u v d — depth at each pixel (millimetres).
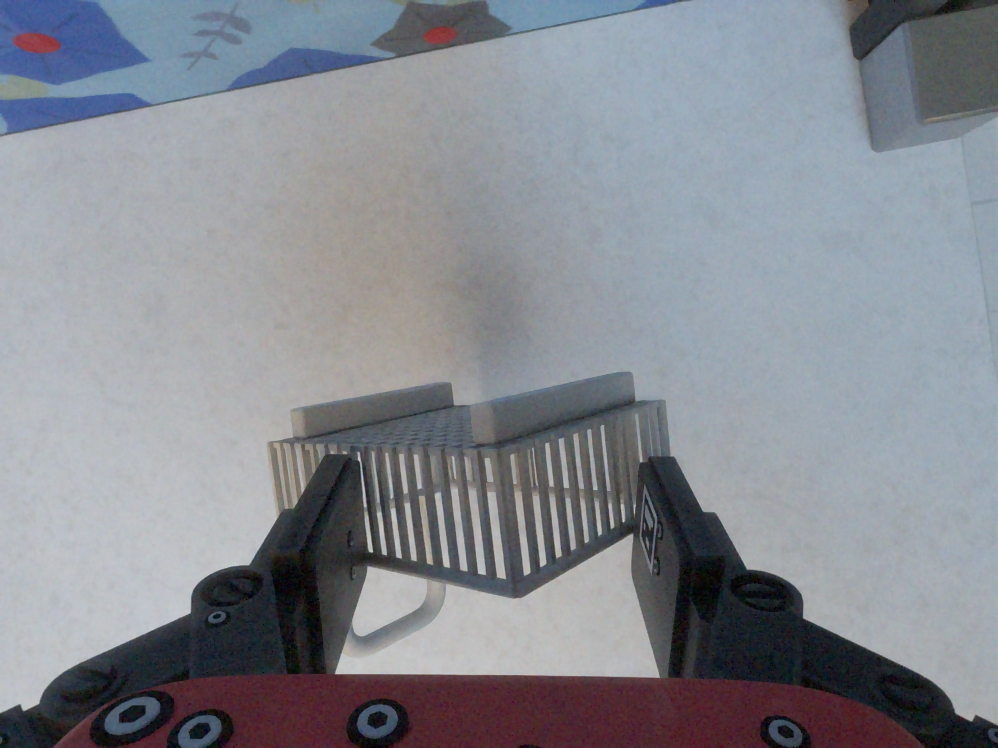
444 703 76
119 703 77
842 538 297
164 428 313
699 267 296
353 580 143
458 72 300
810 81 291
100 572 316
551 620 305
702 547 113
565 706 75
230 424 311
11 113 295
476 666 308
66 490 316
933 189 290
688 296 297
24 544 318
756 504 298
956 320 291
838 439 295
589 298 300
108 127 310
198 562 314
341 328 306
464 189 301
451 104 300
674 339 298
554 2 278
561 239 300
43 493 317
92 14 235
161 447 313
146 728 73
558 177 299
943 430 293
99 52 259
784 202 294
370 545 309
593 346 300
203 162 308
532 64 298
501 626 306
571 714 74
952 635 295
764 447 297
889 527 295
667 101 295
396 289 304
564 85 297
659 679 80
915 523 295
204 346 310
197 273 309
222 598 105
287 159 305
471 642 307
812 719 74
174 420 312
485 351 303
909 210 291
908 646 296
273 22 259
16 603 319
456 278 303
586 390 153
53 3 226
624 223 298
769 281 295
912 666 297
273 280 307
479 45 299
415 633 309
